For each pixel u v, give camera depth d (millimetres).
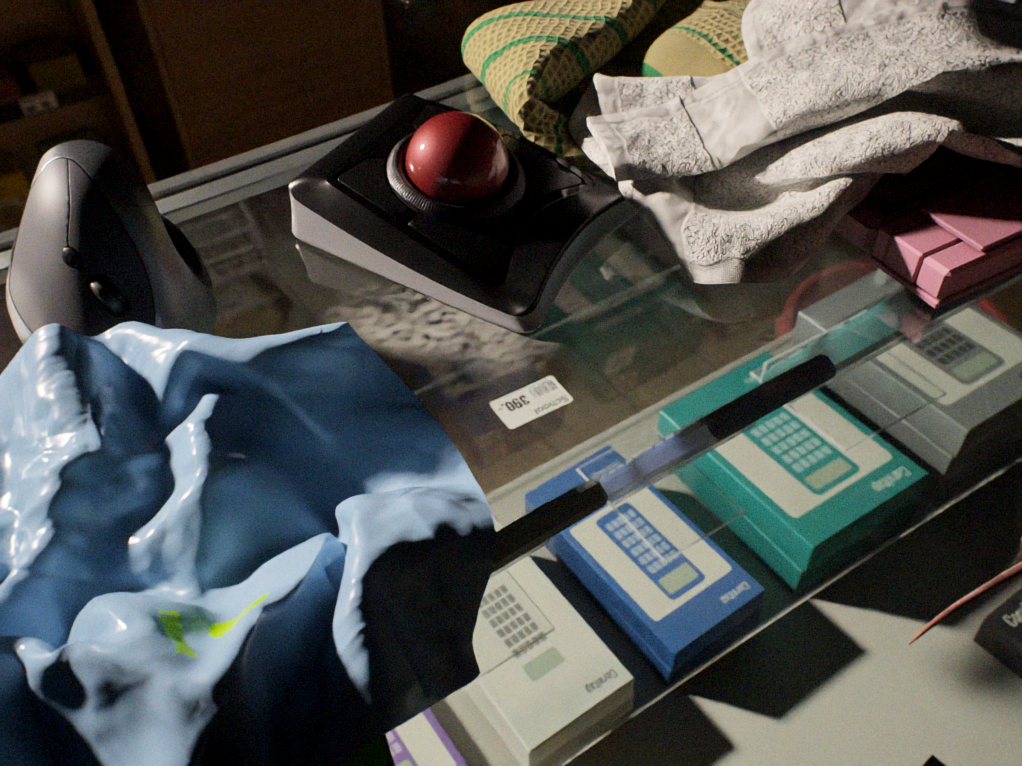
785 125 462
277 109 2079
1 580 334
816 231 445
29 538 337
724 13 555
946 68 449
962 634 771
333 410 378
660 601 738
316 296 1919
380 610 299
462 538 315
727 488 811
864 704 733
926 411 808
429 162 453
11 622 326
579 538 778
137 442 369
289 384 370
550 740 671
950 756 708
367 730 280
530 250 454
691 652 723
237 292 1932
